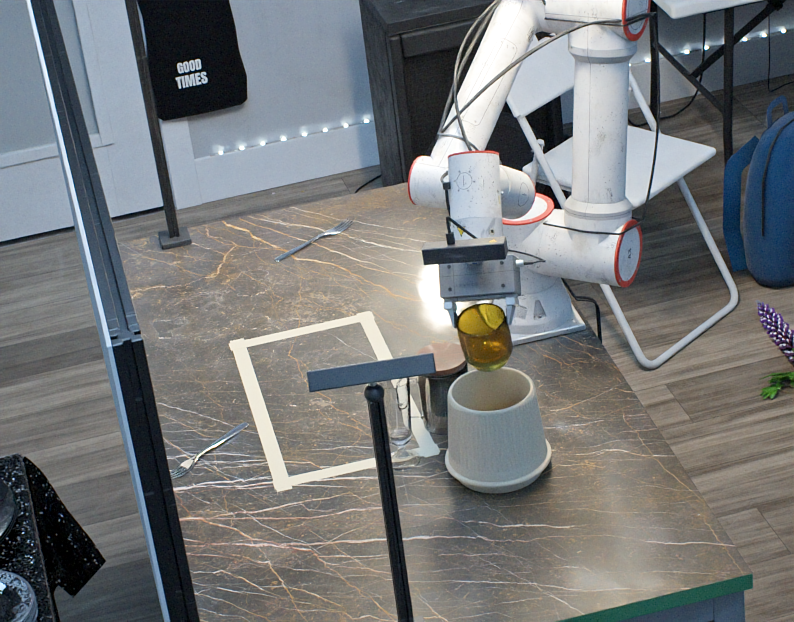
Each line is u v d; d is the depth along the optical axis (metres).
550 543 3.135
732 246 5.308
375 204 4.166
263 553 3.196
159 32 5.736
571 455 3.329
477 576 3.086
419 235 4.031
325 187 6.061
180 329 3.822
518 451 3.226
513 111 4.884
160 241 4.111
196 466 3.425
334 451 3.417
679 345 5.061
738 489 4.554
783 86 6.297
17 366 5.372
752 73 6.330
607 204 3.494
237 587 3.130
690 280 5.358
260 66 5.923
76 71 5.813
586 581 3.046
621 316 4.965
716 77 6.305
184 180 6.008
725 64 5.268
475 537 3.170
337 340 3.723
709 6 5.064
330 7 5.894
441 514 3.231
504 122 5.342
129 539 4.653
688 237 5.555
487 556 3.125
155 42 5.747
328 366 3.650
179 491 3.368
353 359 3.661
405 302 3.813
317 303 3.847
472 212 3.144
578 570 3.071
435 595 3.058
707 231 5.195
